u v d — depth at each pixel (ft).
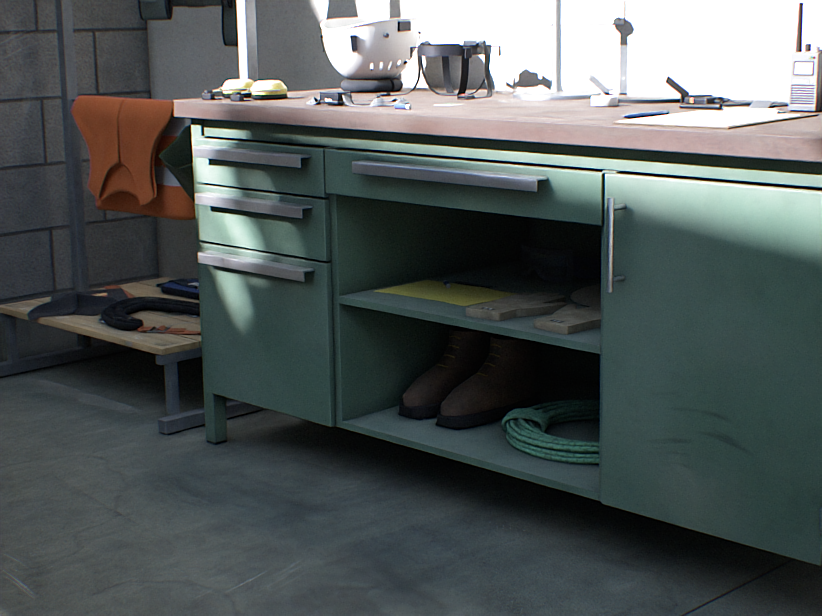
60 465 11.508
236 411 12.748
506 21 11.909
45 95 14.708
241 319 11.326
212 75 14.779
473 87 12.279
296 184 10.605
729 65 10.488
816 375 7.803
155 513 10.378
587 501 10.471
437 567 9.295
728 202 8.025
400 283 10.983
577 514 10.209
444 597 8.824
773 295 7.914
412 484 10.907
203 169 11.373
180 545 9.752
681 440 8.505
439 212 11.175
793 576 9.051
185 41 15.011
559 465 9.639
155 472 11.294
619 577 9.083
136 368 14.564
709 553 9.450
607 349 8.792
